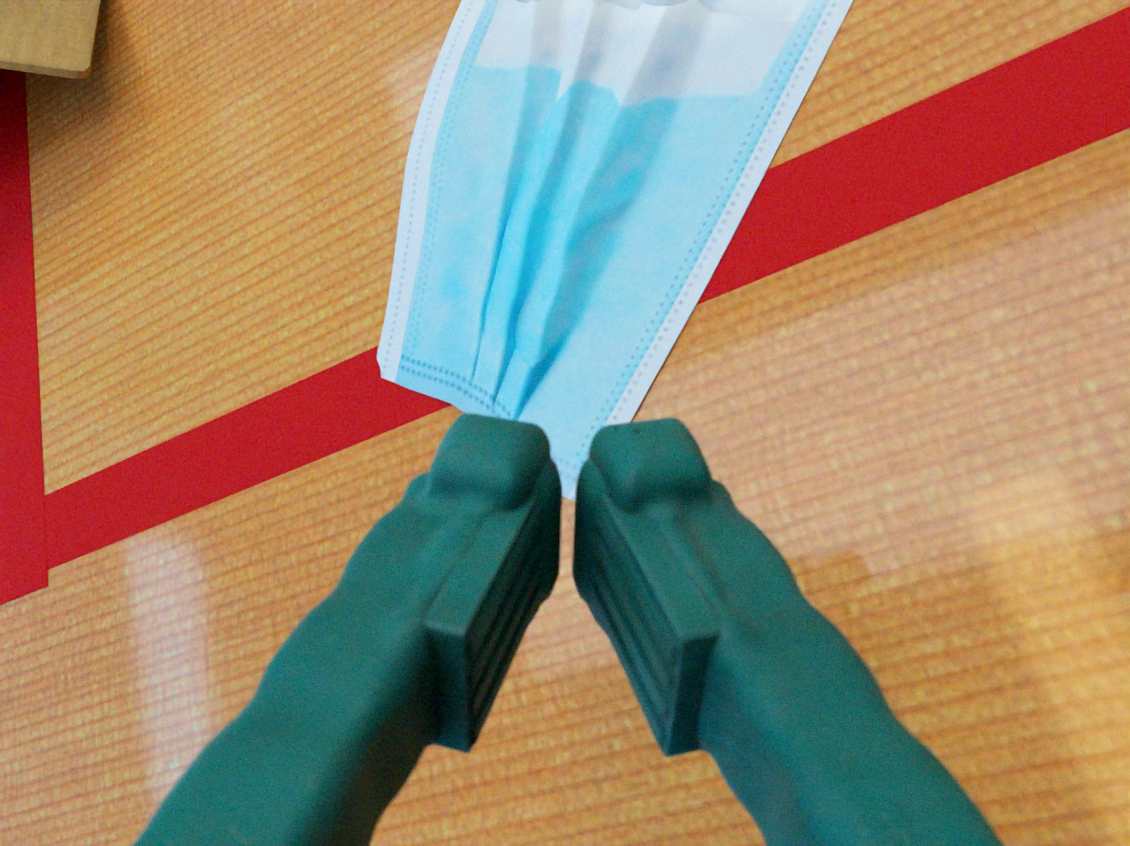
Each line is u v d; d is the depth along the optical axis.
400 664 0.101
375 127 0.327
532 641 0.258
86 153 0.398
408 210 0.302
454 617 0.105
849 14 0.258
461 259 0.289
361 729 0.094
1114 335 0.212
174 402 0.341
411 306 0.298
